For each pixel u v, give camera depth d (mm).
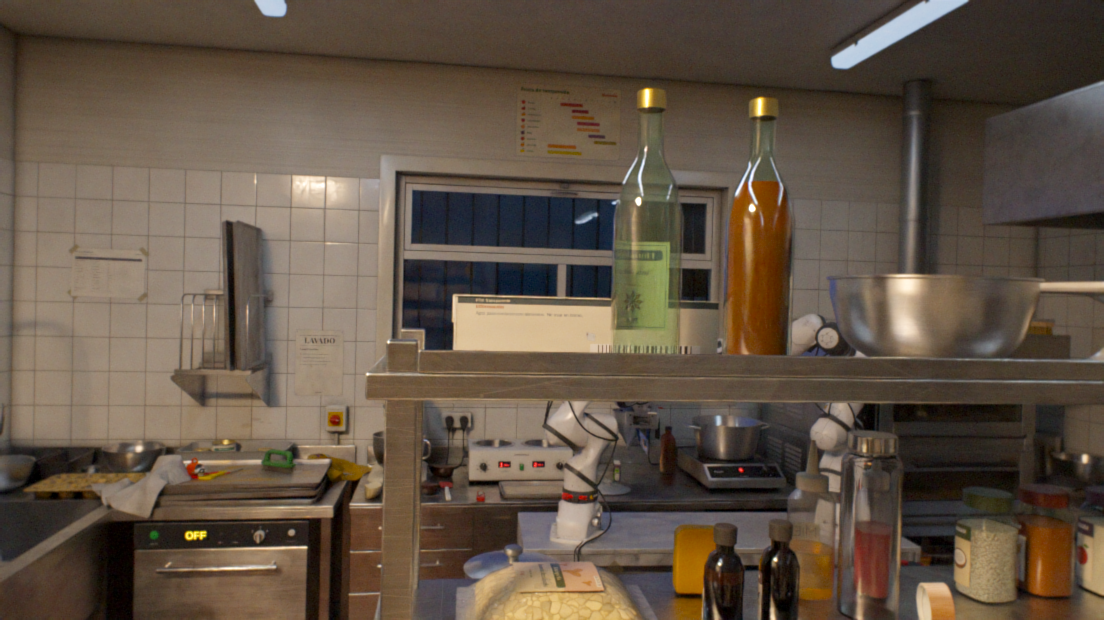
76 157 3226
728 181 3636
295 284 3362
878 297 858
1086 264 3590
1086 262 3590
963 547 971
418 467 941
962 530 973
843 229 3734
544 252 3611
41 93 3202
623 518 2617
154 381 3283
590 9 2741
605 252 3654
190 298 3299
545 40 3084
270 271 3345
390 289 3414
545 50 3209
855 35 2914
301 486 2738
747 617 885
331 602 3356
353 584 2781
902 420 2972
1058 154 2598
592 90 3541
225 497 2689
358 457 3414
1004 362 786
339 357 3392
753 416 3683
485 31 2998
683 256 3711
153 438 3287
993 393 784
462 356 704
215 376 3319
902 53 3127
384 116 3408
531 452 3148
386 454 700
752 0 2621
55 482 2864
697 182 3614
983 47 3029
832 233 3726
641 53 3215
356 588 2783
